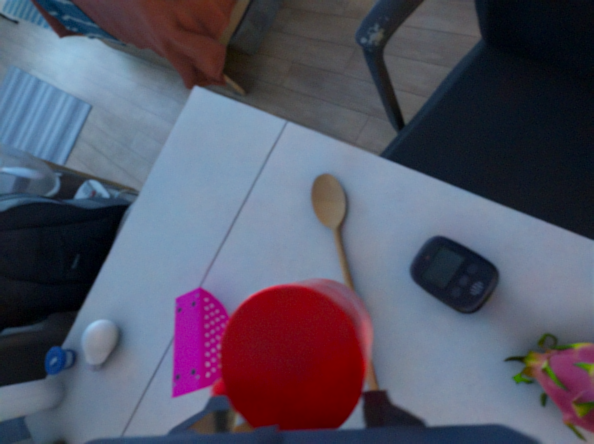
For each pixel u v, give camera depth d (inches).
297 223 20.43
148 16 47.98
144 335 24.50
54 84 107.06
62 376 27.97
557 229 14.40
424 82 49.39
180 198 25.68
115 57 92.67
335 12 59.84
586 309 13.44
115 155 82.78
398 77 51.51
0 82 129.10
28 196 35.37
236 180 23.40
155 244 25.94
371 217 18.35
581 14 19.15
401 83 51.07
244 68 67.72
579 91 23.49
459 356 15.12
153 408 22.71
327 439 5.71
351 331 6.86
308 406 6.87
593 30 19.32
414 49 51.22
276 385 7.08
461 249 14.86
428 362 15.64
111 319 26.56
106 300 27.33
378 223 18.11
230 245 22.47
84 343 23.88
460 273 14.68
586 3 18.57
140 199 27.93
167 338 23.40
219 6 52.55
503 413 13.98
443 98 27.51
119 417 23.99
